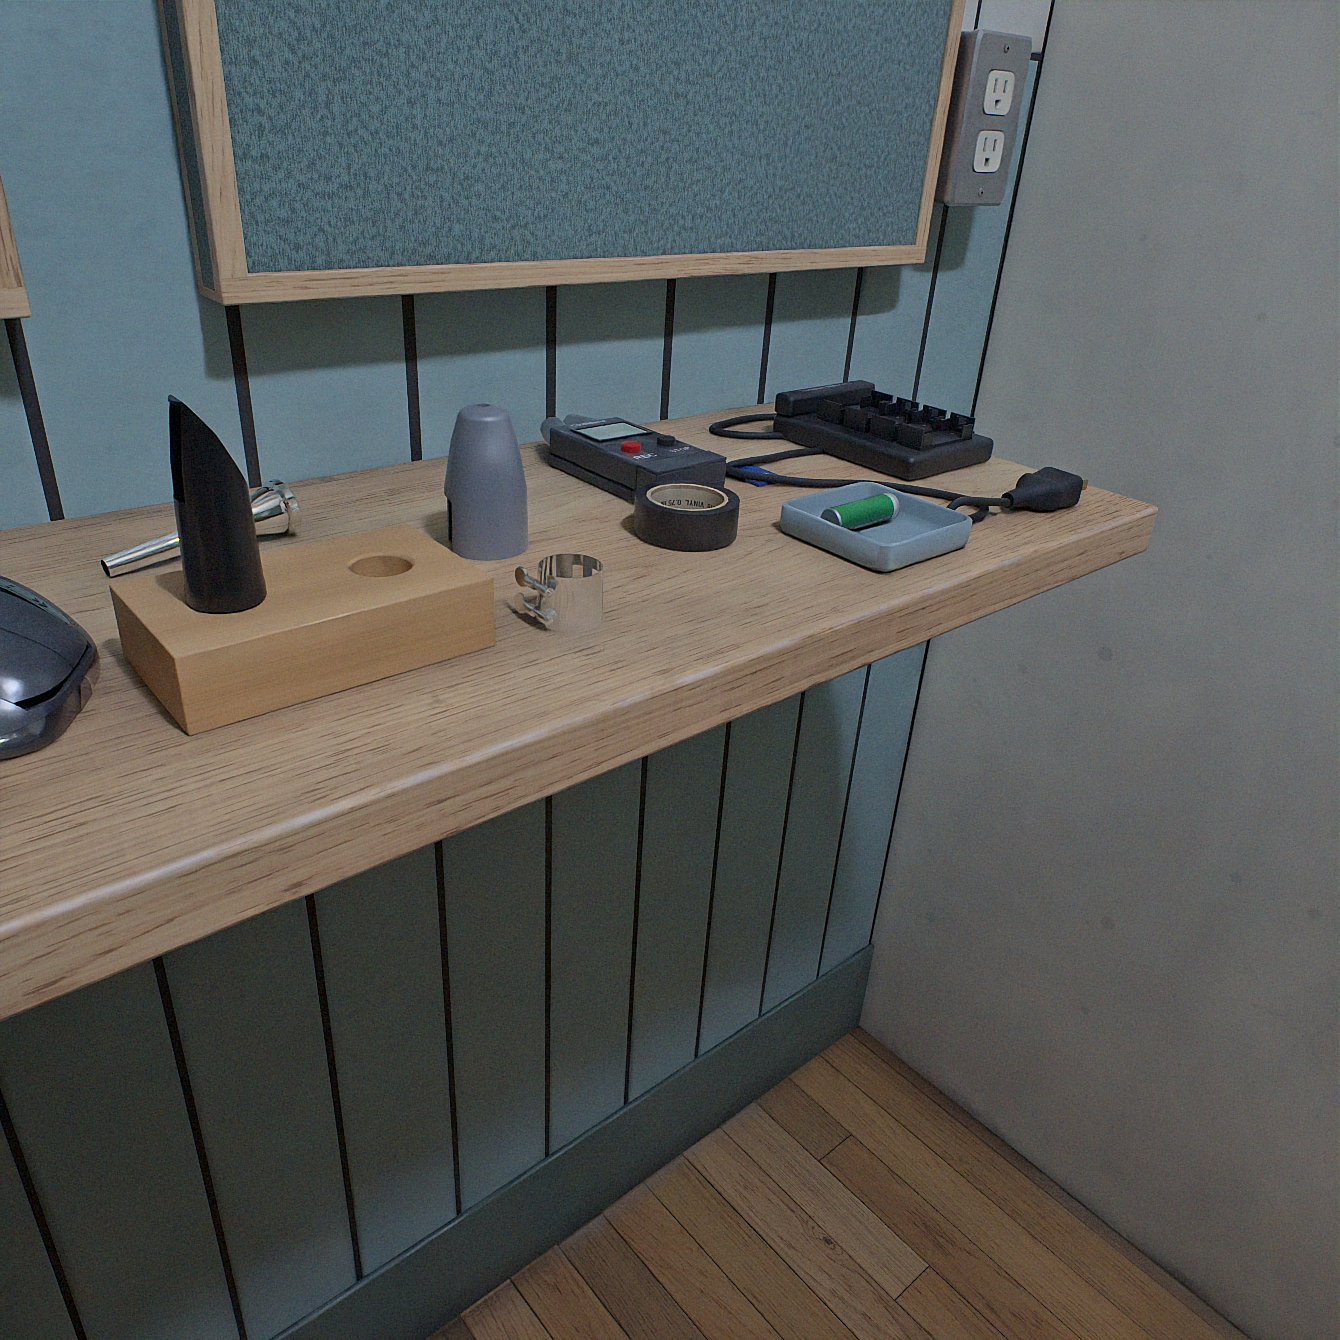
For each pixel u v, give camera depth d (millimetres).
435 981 822
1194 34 776
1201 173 798
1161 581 907
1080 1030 1102
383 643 387
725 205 671
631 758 404
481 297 619
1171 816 958
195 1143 729
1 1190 641
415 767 343
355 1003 775
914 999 1281
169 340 517
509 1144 974
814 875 1154
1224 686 889
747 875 1063
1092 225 870
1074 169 869
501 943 856
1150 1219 1099
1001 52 763
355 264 531
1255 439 819
